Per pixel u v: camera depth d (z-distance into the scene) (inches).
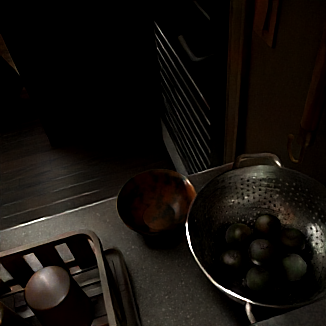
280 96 24.82
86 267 22.80
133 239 25.37
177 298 22.28
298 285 21.05
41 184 78.90
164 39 53.95
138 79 80.72
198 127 50.03
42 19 66.00
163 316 21.64
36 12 64.88
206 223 23.22
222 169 28.81
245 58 27.72
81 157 83.21
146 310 21.98
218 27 32.10
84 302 19.49
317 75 17.30
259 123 29.39
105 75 77.67
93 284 22.77
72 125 84.33
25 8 63.90
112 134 87.38
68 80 76.01
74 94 78.75
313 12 18.96
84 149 84.88
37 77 73.57
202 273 23.19
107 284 17.82
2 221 73.26
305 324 9.26
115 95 81.94
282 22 22.04
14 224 72.45
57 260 21.35
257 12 23.60
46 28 67.32
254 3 24.70
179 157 68.74
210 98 40.09
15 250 19.65
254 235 23.98
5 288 21.86
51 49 70.36
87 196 75.35
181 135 62.91
